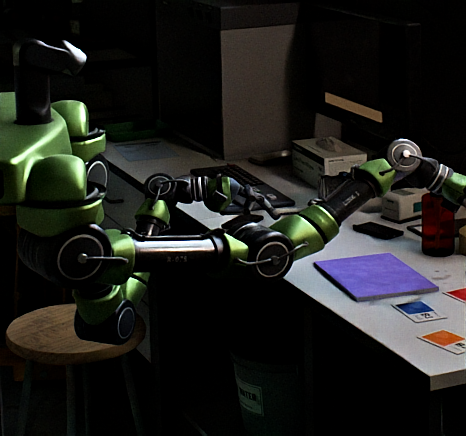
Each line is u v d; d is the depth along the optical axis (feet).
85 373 10.777
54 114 7.734
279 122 12.140
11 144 7.004
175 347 11.813
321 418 8.887
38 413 13.037
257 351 11.723
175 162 11.954
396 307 8.186
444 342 7.612
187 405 13.139
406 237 9.603
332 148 10.989
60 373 13.590
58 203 6.706
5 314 15.765
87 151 8.159
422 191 10.098
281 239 7.509
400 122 10.621
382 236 9.568
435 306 8.207
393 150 7.998
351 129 12.699
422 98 11.463
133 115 17.903
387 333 7.787
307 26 11.992
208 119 13.519
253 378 11.068
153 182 9.458
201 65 13.515
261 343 11.740
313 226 7.710
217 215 10.268
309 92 12.069
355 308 8.205
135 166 11.844
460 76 10.888
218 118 13.293
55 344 9.935
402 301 8.307
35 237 6.838
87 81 20.083
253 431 11.243
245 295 12.021
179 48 13.396
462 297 8.333
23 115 7.477
